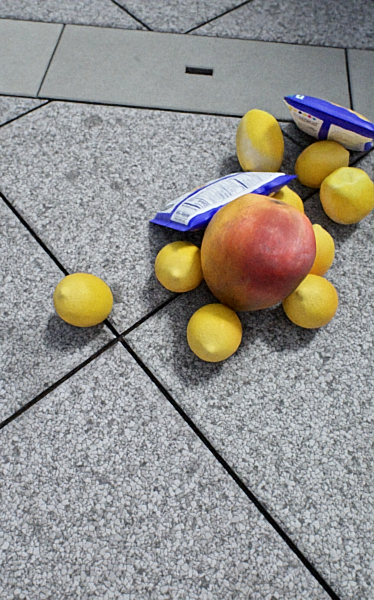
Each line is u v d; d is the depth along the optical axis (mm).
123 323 496
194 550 395
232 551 395
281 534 412
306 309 443
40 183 588
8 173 595
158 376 470
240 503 413
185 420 458
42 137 627
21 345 481
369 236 560
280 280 395
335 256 545
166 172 602
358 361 482
